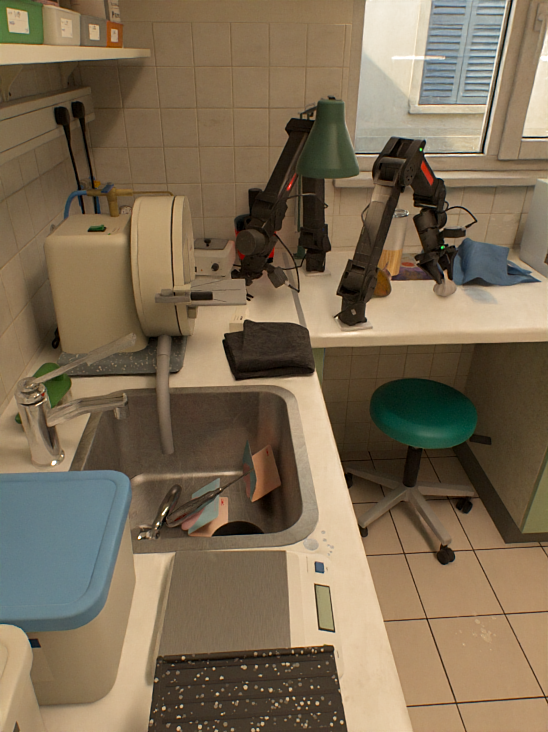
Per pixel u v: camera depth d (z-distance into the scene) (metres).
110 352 0.787
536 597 1.693
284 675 0.491
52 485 0.610
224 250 1.639
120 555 0.589
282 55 1.530
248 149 1.652
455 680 1.467
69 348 1.128
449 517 1.982
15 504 0.584
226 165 1.672
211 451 1.134
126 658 0.602
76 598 0.484
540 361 1.621
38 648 0.498
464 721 1.377
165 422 1.024
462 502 1.982
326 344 1.313
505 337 1.338
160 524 1.009
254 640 0.582
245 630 0.592
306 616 0.619
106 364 1.105
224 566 0.666
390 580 1.744
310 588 0.654
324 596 0.649
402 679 1.469
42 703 0.553
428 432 1.632
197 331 1.308
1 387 1.006
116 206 1.139
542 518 1.733
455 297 1.499
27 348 1.136
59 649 0.501
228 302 1.068
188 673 0.493
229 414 1.096
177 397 1.070
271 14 1.484
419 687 1.451
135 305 1.100
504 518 1.876
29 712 0.459
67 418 0.842
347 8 1.489
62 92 1.288
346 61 1.548
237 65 1.534
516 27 1.598
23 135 1.022
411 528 1.936
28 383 0.811
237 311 1.343
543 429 1.615
